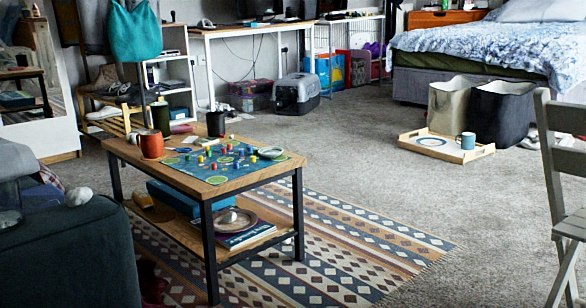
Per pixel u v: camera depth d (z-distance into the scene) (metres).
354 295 1.690
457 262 1.880
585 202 2.352
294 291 1.722
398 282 1.760
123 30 2.796
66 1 3.108
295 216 1.850
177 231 1.863
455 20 5.379
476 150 2.892
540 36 3.355
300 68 5.106
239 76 4.611
